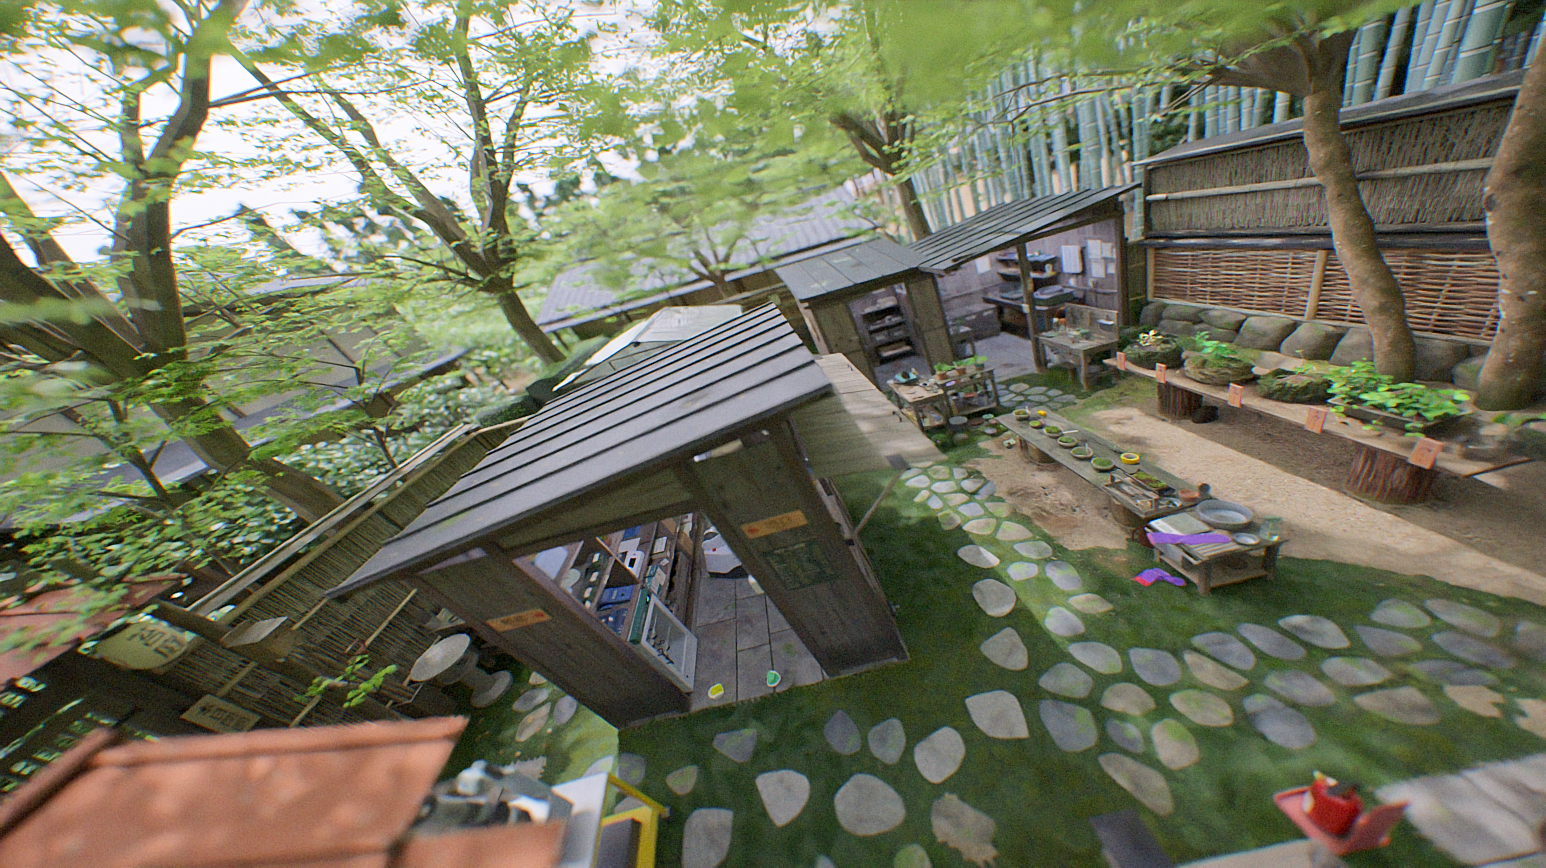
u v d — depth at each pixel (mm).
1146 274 5521
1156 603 2764
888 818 2160
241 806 972
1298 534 2928
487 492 2398
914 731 2479
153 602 2369
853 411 2804
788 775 2445
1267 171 3900
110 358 2934
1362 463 2947
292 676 2754
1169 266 5196
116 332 3123
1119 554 3153
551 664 2564
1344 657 2255
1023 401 5487
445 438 5077
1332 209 3271
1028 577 3183
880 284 6116
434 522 2262
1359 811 1601
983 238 5673
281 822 948
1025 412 4300
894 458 2175
